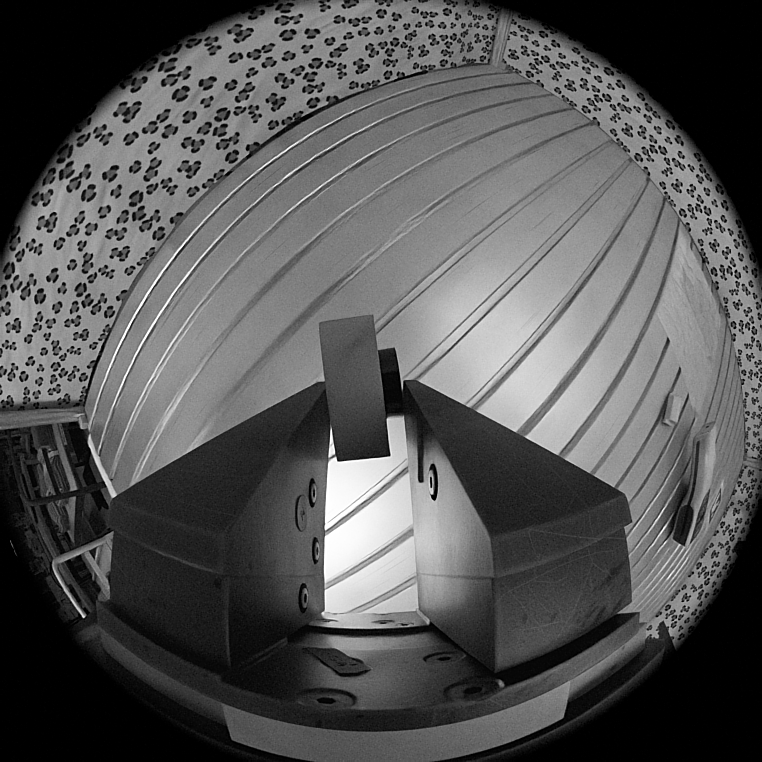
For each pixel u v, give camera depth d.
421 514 0.069
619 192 0.196
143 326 0.249
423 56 0.176
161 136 0.114
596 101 0.130
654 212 0.187
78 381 0.240
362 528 0.228
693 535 0.131
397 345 0.225
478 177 0.222
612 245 0.203
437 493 0.051
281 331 0.232
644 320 0.200
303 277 0.231
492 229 0.228
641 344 0.202
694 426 0.188
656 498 0.197
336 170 0.228
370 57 0.156
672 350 0.195
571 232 0.208
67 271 0.129
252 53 0.080
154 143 0.116
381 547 0.239
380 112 0.223
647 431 0.201
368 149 0.225
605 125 0.171
